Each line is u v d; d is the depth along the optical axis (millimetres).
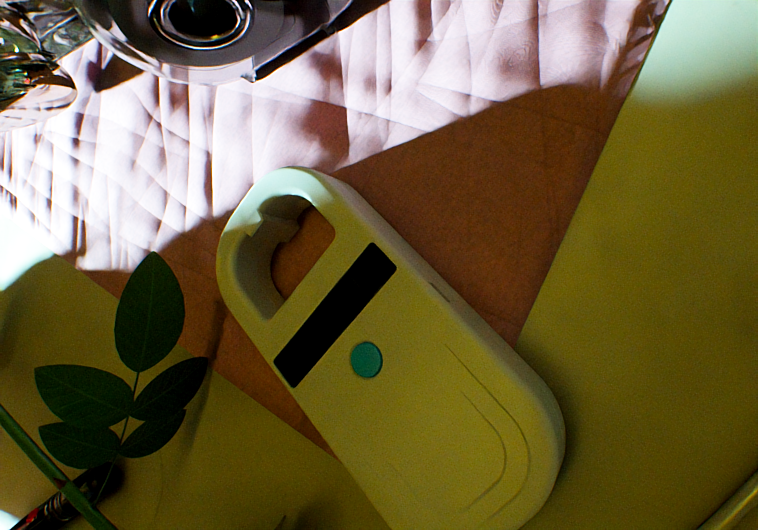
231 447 195
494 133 149
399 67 166
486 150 150
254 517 188
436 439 132
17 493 267
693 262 124
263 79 194
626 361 131
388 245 141
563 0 141
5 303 280
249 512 189
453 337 130
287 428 182
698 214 124
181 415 197
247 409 192
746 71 120
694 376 123
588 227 136
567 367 137
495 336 140
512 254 146
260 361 189
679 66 127
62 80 219
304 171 155
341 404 145
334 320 148
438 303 133
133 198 229
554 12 142
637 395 129
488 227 149
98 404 165
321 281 150
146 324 172
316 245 179
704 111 124
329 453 173
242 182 197
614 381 132
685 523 123
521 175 145
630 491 129
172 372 184
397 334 138
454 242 154
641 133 131
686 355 124
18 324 273
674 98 127
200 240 207
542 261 141
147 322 173
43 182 266
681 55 127
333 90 178
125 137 233
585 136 137
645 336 129
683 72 127
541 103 143
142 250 224
